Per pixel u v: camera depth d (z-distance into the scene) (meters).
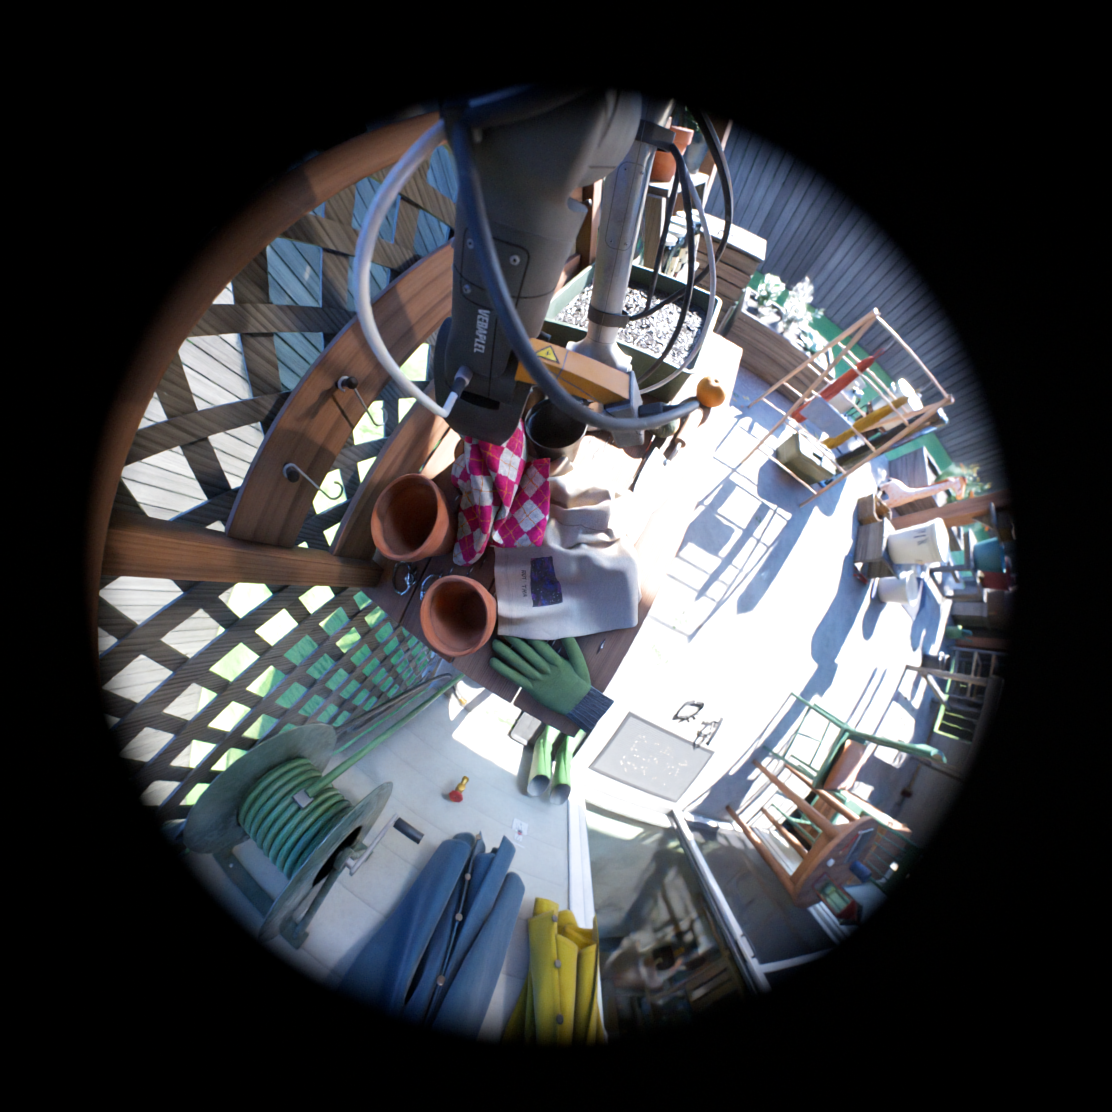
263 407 0.145
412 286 0.177
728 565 1.212
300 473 0.197
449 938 0.183
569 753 1.021
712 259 0.102
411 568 0.400
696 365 0.307
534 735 1.176
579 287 0.374
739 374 1.345
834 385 0.626
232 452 0.963
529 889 0.418
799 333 1.001
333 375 0.173
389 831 0.412
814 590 1.149
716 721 1.099
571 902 0.401
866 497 1.092
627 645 0.366
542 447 0.316
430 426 0.362
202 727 0.142
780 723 1.072
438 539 0.298
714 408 0.401
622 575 0.342
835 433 0.750
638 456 0.397
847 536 1.160
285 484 0.185
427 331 0.240
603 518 0.339
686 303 0.144
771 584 1.180
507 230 0.052
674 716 1.143
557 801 0.801
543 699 0.349
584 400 0.342
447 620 0.333
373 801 0.299
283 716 0.312
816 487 1.217
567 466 0.340
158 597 0.641
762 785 1.023
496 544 0.367
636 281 0.387
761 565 1.197
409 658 0.849
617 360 0.272
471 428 0.205
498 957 0.183
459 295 0.086
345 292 0.148
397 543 0.322
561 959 0.188
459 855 0.367
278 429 0.150
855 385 0.843
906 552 0.738
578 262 0.369
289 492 0.194
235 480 1.070
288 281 0.651
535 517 0.341
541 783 0.860
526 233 0.054
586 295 0.386
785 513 1.217
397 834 0.417
